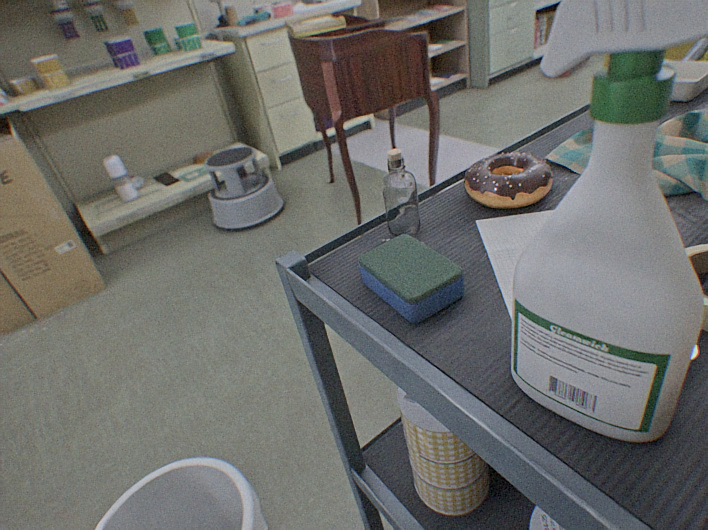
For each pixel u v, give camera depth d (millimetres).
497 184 542
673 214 500
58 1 2200
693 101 743
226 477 855
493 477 682
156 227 2654
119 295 2180
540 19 4229
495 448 300
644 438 293
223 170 2375
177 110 2897
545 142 706
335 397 619
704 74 736
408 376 359
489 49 3691
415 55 1892
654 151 558
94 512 1287
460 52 3858
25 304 2084
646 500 272
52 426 1574
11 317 2056
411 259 455
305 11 2856
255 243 2376
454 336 405
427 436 550
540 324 291
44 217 1986
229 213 2470
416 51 1883
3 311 2028
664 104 204
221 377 1634
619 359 263
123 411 1578
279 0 3161
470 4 3613
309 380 1557
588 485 286
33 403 1680
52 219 2007
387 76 1867
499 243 506
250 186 2548
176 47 2614
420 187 2592
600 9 196
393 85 1904
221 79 3120
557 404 317
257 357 1688
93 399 1647
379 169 2885
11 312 2049
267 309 1910
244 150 2517
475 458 589
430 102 1995
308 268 511
